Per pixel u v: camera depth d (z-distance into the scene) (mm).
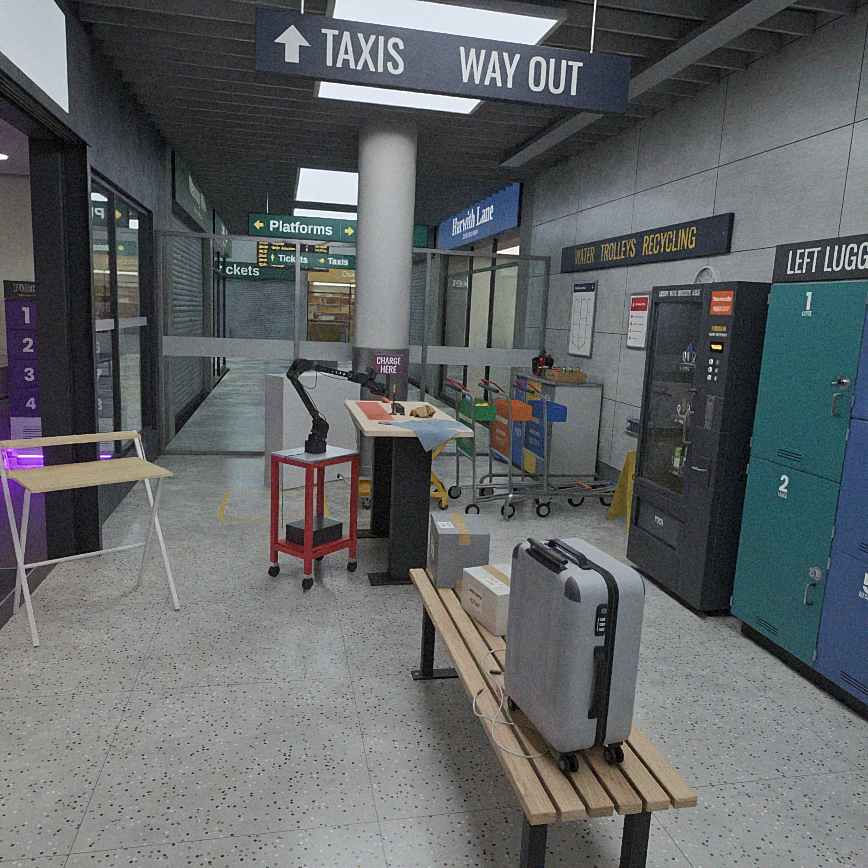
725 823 2284
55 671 3018
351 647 3360
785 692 3133
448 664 3241
